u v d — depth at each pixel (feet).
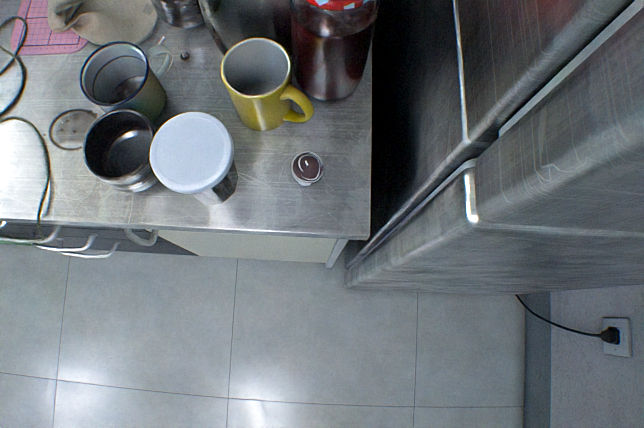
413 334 4.346
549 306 3.888
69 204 1.712
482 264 1.659
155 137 1.385
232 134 1.761
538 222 0.860
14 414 4.197
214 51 1.837
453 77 1.083
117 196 1.716
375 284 3.297
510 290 3.412
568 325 3.543
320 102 1.786
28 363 4.300
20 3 1.908
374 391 4.243
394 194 1.867
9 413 4.199
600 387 3.029
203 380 4.272
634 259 1.324
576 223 0.846
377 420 4.188
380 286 3.547
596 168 0.530
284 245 2.976
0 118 1.776
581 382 3.274
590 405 3.124
